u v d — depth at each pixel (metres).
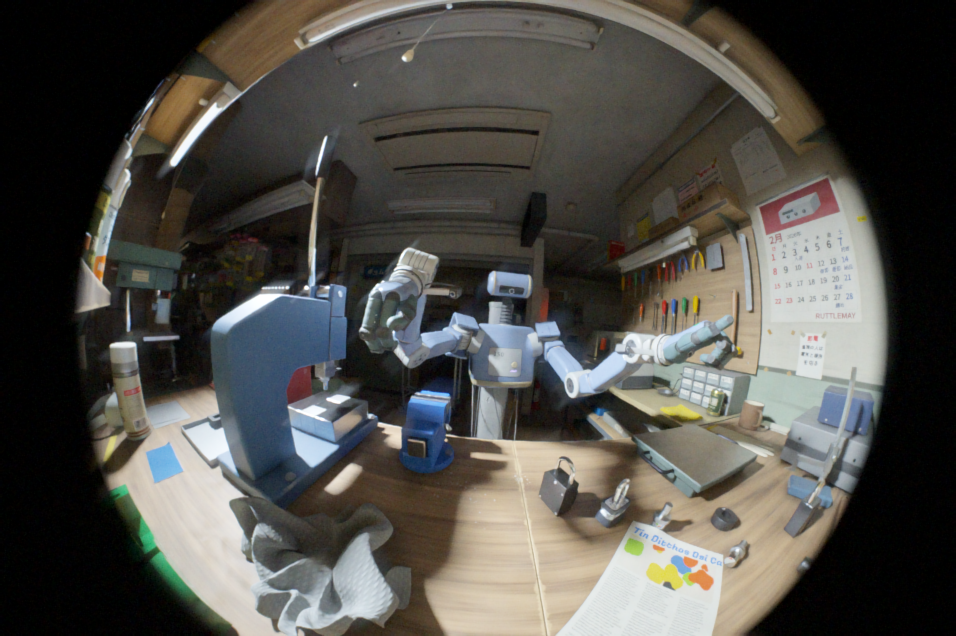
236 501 0.080
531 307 2.358
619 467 0.307
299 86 0.424
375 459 0.307
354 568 0.087
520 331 0.922
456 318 0.869
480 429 1.103
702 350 0.669
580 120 0.794
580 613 0.073
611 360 0.455
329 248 2.830
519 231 2.287
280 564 0.068
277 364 0.210
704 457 0.224
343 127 0.838
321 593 0.063
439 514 0.212
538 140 1.009
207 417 0.203
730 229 0.448
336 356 0.344
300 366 0.255
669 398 0.683
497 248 2.364
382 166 1.318
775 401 0.284
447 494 0.253
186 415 0.177
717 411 0.433
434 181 1.575
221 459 0.137
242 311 0.168
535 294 2.344
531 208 1.600
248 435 0.149
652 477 0.258
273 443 0.186
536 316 2.351
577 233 2.202
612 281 4.263
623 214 1.345
